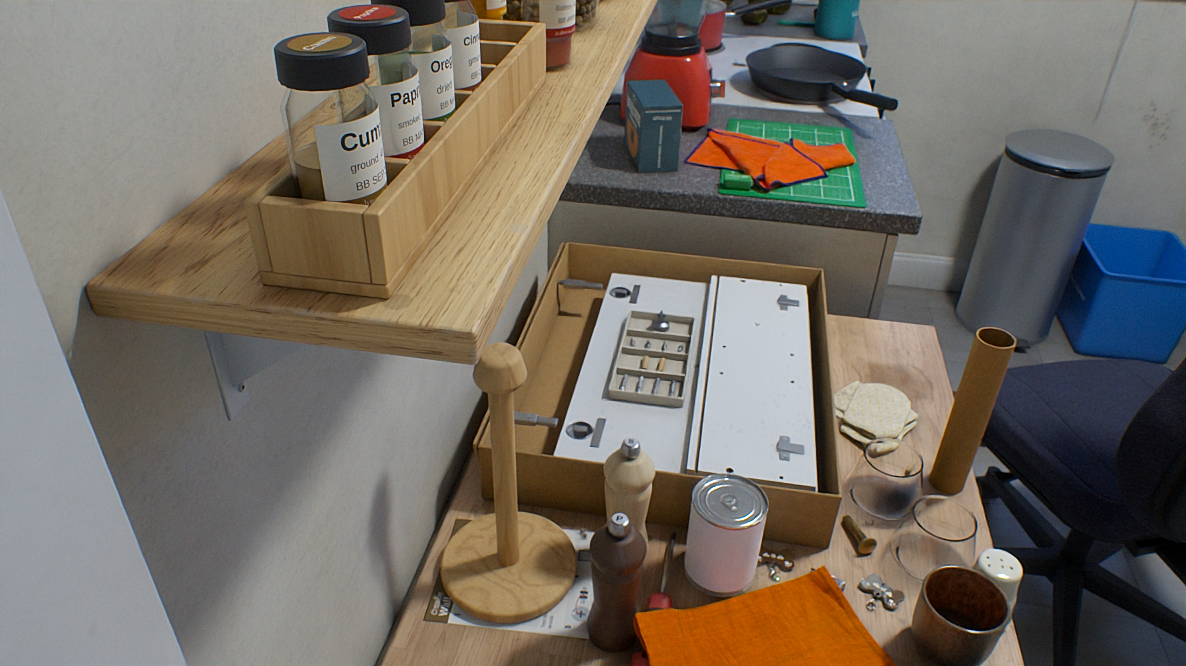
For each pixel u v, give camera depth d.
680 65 1.608
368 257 0.396
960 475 1.064
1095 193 2.421
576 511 1.043
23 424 0.236
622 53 0.754
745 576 0.931
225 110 0.517
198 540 0.542
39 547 0.246
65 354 0.410
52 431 0.248
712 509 0.905
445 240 0.458
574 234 1.515
